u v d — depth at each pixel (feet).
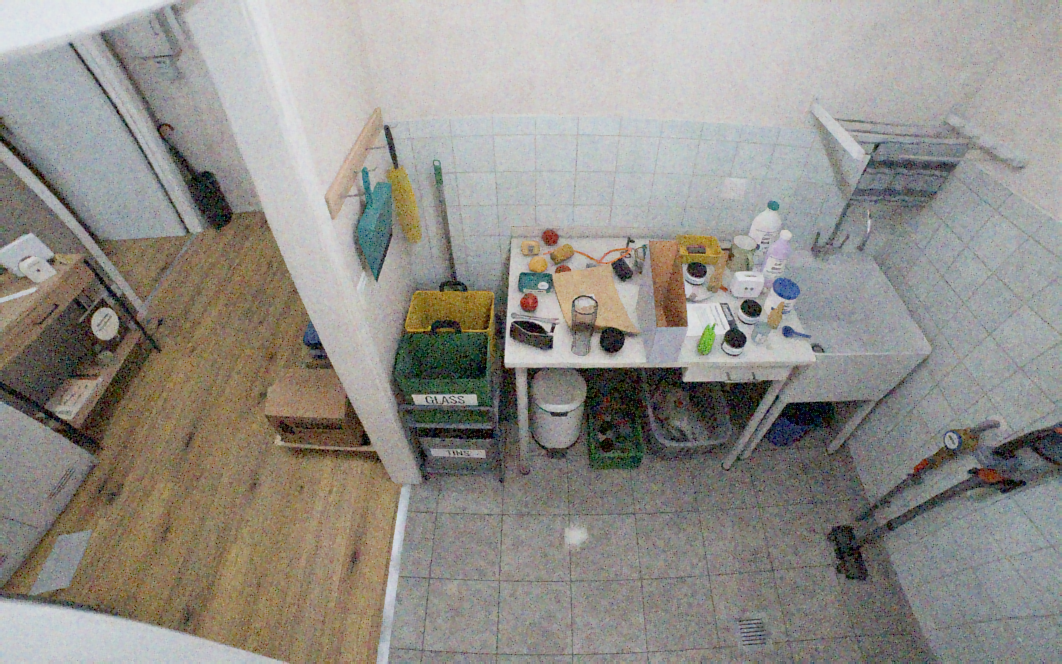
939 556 5.376
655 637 5.934
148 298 10.389
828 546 6.590
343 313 4.653
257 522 6.984
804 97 5.066
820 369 5.680
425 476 7.404
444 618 6.154
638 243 6.574
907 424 6.041
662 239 6.632
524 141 5.663
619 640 5.931
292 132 3.312
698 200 6.208
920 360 5.524
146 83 9.816
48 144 9.927
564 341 5.460
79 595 6.188
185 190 11.239
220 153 11.238
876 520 6.574
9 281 6.909
